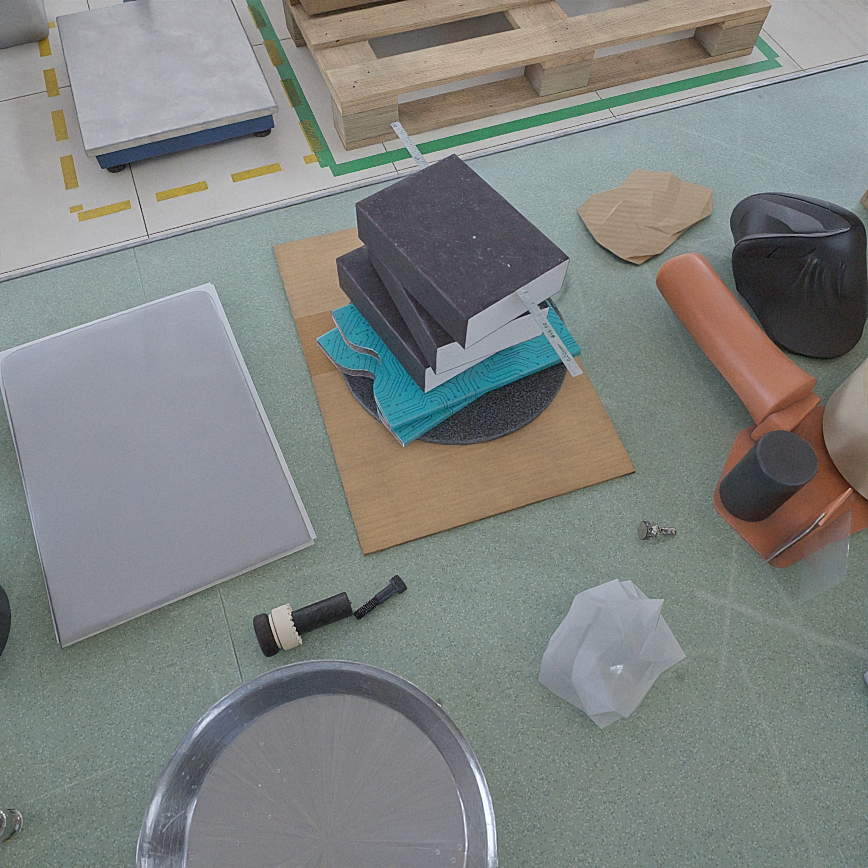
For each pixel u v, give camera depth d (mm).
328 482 414
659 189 523
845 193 539
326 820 321
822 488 418
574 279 491
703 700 361
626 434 434
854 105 589
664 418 440
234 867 311
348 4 1771
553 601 384
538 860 326
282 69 1873
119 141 1585
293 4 1809
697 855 328
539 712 357
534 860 326
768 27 2021
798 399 410
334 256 491
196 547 388
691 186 530
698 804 338
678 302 445
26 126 1749
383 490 409
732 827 334
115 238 1580
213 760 329
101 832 327
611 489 416
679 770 345
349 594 383
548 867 325
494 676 364
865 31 2027
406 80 1646
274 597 381
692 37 1951
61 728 347
